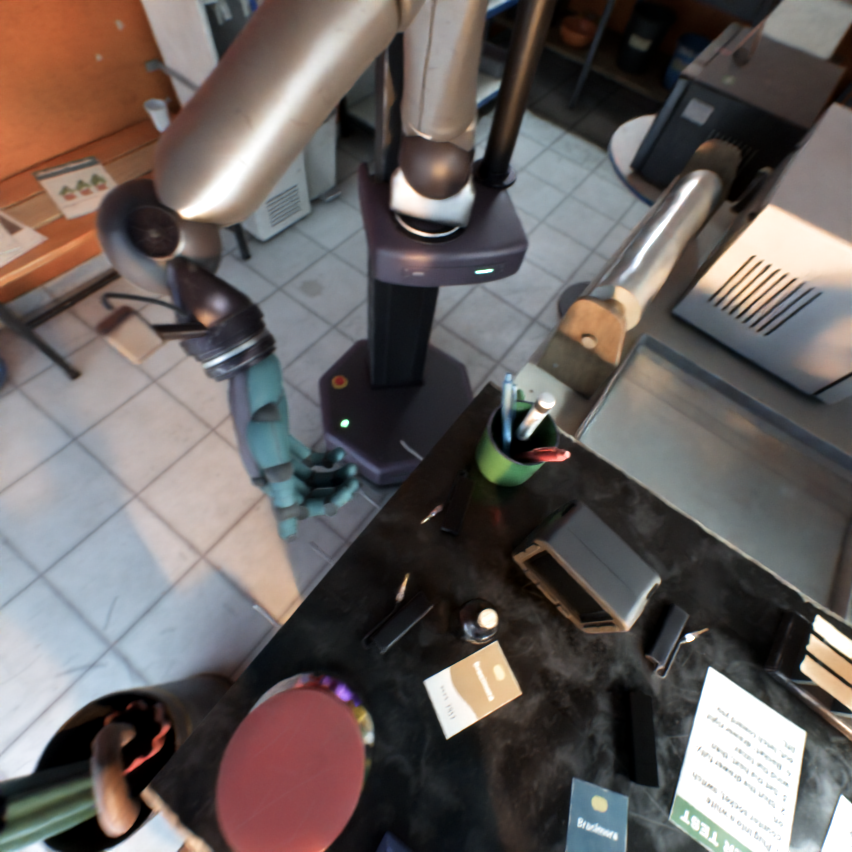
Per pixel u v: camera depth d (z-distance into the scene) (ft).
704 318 2.840
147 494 4.692
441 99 1.616
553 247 7.337
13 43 4.126
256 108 0.925
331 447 4.518
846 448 2.655
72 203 4.500
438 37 1.418
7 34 4.064
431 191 2.162
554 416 2.505
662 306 3.034
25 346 5.322
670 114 3.866
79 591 4.199
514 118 2.386
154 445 4.950
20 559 4.266
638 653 1.526
